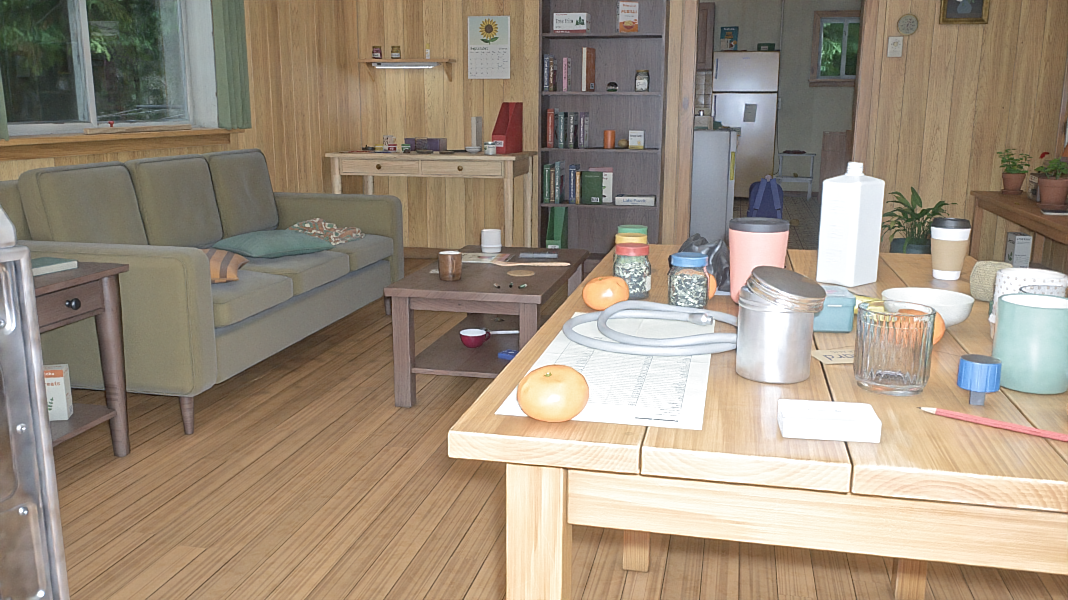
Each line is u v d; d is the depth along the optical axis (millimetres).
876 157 5578
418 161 5572
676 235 5922
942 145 5484
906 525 873
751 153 10049
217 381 3030
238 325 3166
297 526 2328
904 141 5524
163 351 2860
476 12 5918
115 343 2702
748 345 1040
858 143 5569
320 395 3369
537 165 6039
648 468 844
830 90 10385
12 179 3269
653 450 840
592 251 6045
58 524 1160
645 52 5712
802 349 1028
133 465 2718
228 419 3112
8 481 1106
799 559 2171
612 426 896
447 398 3341
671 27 5678
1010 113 5369
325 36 5648
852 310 1252
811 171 10334
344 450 2839
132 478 2619
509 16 5871
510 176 5453
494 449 874
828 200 1582
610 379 1045
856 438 855
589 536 2281
